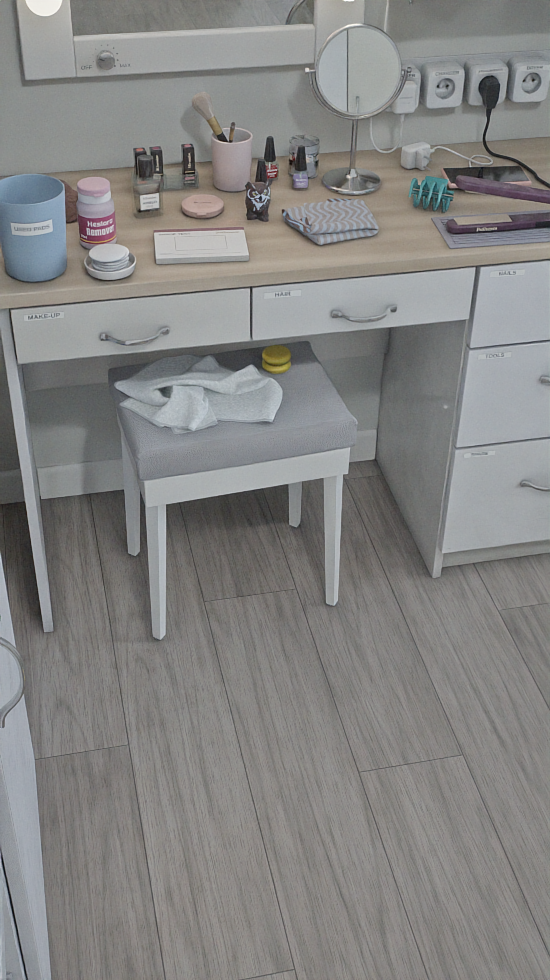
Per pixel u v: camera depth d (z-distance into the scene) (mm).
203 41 2113
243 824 2009
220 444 2082
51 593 2440
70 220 2063
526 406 2239
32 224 1827
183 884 1918
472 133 2373
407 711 2210
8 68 2105
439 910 1889
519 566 2530
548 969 1815
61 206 1849
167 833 1993
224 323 1987
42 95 2146
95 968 1803
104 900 1893
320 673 2280
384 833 2000
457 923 1872
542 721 2197
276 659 2307
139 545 2530
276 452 2121
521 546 2536
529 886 1926
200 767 2101
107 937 1843
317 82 2082
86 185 1938
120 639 2342
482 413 2226
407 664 2303
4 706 1262
